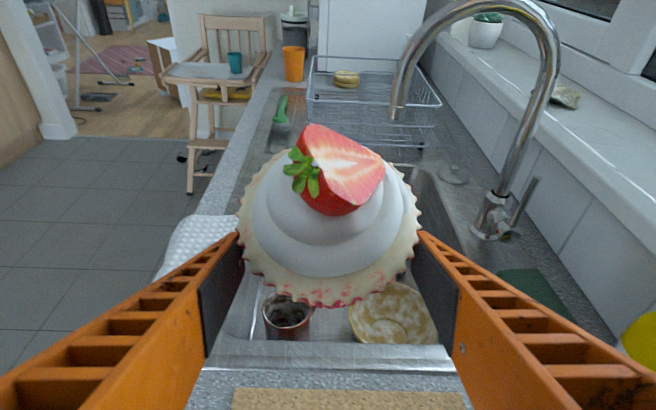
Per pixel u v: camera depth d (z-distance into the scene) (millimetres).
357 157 109
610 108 658
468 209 670
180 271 102
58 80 3305
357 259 110
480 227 599
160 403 72
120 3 5209
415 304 645
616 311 462
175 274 100
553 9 865
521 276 496
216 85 1583
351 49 1224
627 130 580
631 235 444
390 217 114
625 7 656
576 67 769
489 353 75
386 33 1193
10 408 58
